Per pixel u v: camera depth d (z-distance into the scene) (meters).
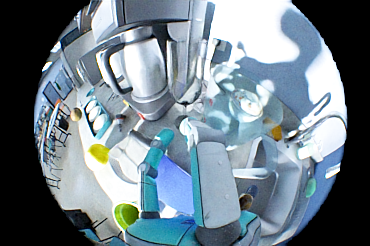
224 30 0.189
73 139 0.843
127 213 0.089
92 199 0.433
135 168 0.187
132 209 0.109
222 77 0.334
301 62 0.084
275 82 0.219
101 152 0.148
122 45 0.103
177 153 0.220
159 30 0.157
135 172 0.181
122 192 0.144
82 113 0.251
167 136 0.109
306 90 0.123
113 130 0.233
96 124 0.207
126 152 0.205
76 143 0.833
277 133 0.232
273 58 0.164
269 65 0.194
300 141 0.171
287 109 0.224
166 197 0.079
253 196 0.266
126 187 0.155
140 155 0.207
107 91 0.332
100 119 0.219
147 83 0.197
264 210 0.203
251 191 0.283
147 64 0.158
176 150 0.224
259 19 0.087
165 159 0.115
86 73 0.250
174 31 0.149
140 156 0.205
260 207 0.222
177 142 0.235
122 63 0.140
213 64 0.310
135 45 0.115
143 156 0.207
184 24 0.125
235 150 0.231
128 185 0.159
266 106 0.294
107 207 0.482
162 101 0.245
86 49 0.246
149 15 0.055
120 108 0.280
